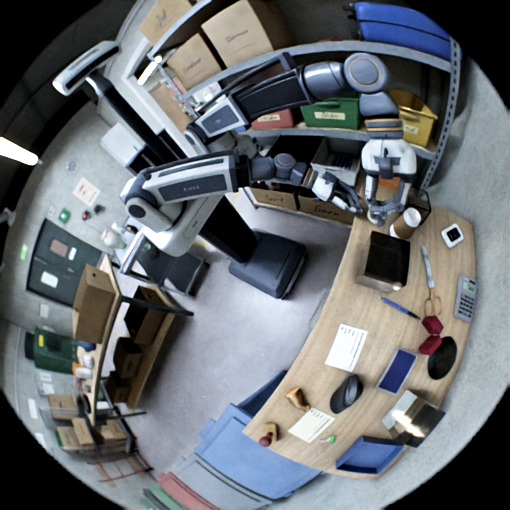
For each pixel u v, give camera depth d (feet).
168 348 5.006
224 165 1.225
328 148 3.527
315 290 4.097
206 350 4.476
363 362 0.850
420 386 0.488
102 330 2.503
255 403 1.609
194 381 4.084
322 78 0.431
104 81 0.526
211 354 4.358
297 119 2.335
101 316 2.492
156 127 5.750
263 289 3.968
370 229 1.262
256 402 1.642
